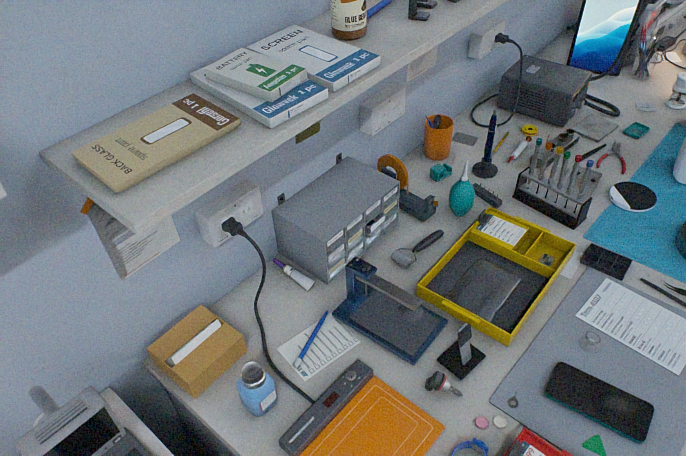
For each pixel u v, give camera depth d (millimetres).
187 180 661
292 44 878
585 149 1453
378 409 940
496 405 938
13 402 864
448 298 1106
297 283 1159
